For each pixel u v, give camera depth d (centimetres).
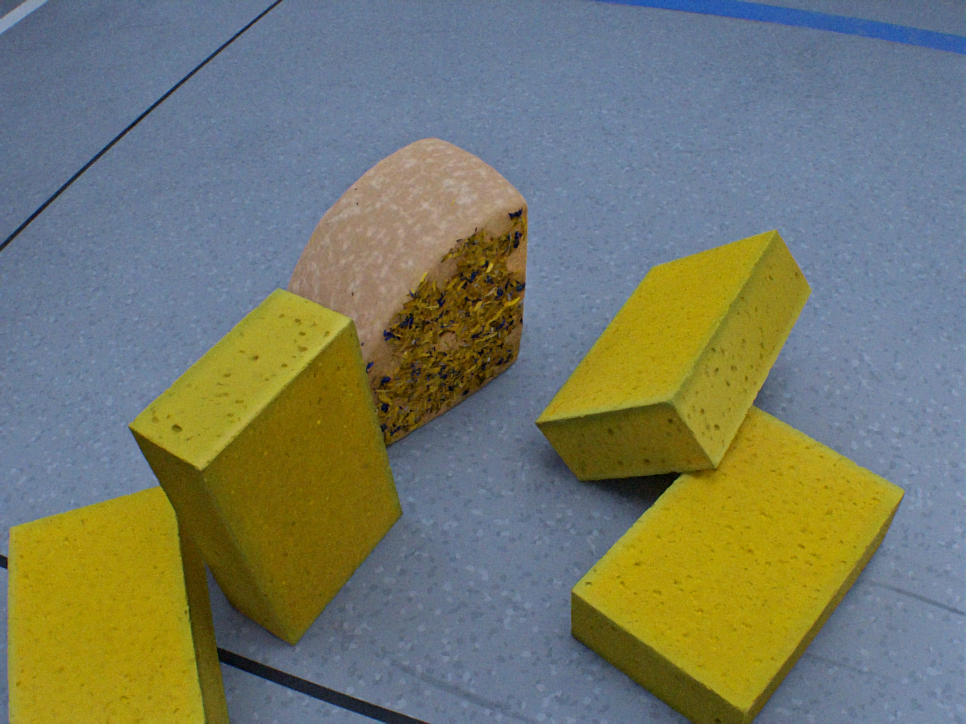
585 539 55.0
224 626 52.0
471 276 56.6
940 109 87.6
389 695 48.5
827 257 72.0
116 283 75.6
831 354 64.4
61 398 66.2
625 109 89.7
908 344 64.6
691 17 104.2
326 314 45.3
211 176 86.3
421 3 111.4
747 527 48.7
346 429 48.0
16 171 90.8
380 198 57.5
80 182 87.8
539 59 98.4
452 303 57.0
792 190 78.7
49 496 59.6
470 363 61.4
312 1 114.7
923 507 54.6
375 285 55.1
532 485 58.1
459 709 47.7
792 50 97.4
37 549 50.2
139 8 119.6
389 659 50.1
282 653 50.6
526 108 90.9
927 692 46.0
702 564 47.3
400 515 56.9
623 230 75.9
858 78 92.5
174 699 43.3
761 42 99.0
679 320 55.7
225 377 42.7
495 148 86.0
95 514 51.8
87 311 73.3
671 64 96.0
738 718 42.1
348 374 46.4
